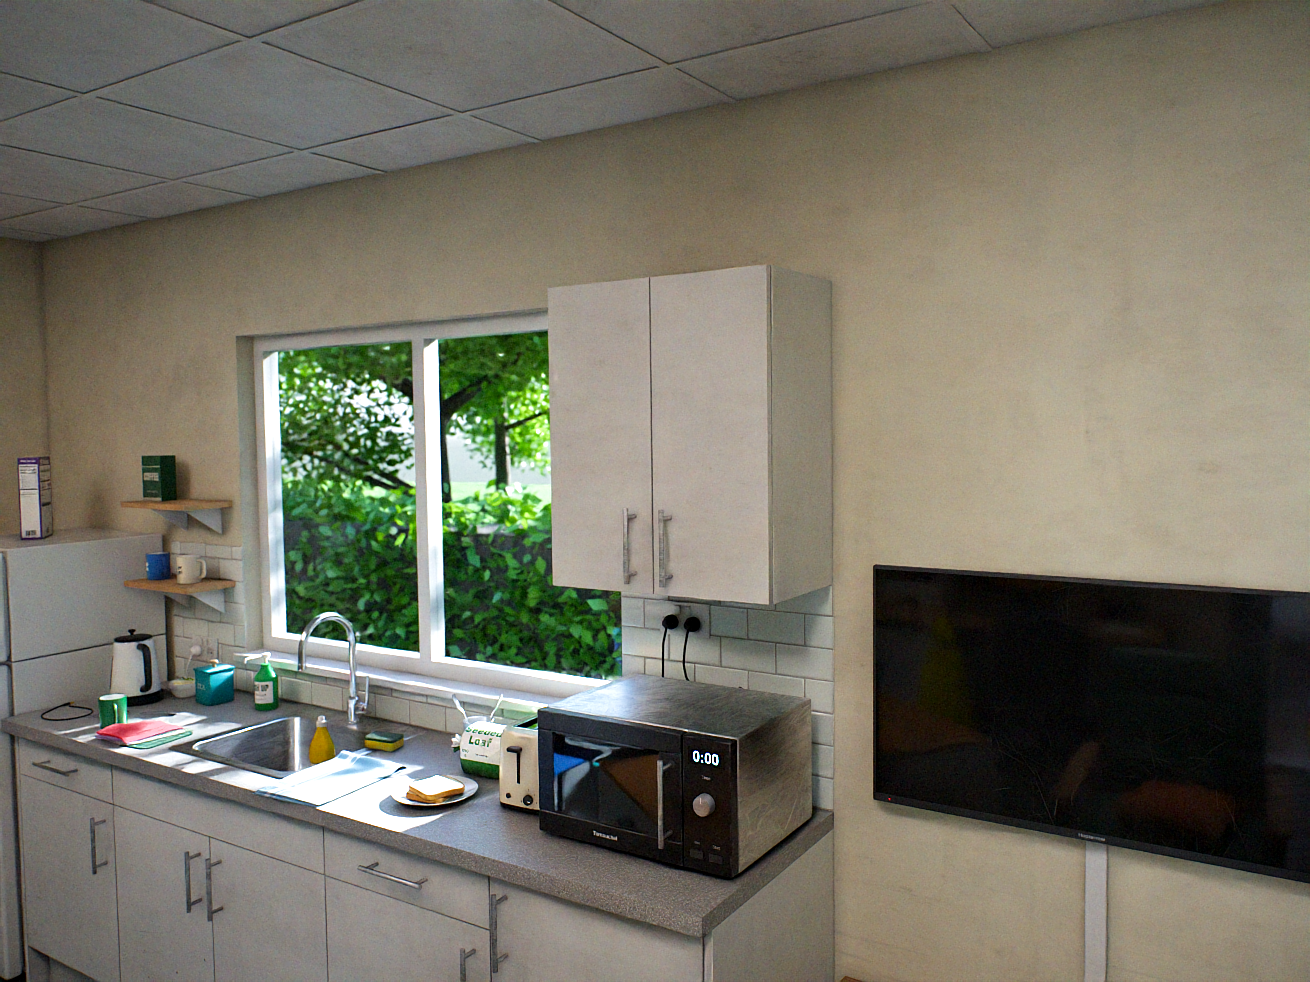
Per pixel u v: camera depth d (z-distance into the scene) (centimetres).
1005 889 224.5
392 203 313.6
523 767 245.5
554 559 244.6
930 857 233.2
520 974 223.6
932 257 225.9
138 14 193.3
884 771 231.0
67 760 320.4
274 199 342.9
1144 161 202.5
